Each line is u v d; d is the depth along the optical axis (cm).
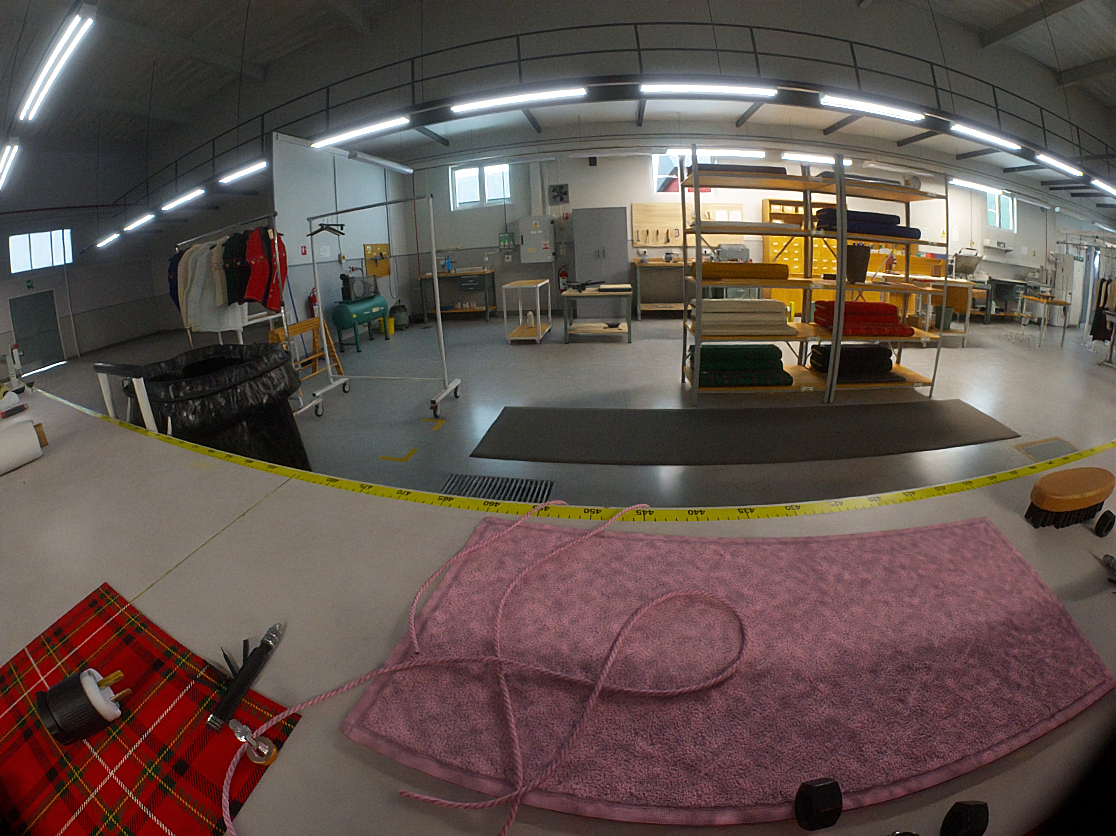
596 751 14.0
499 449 239.0
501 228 706.7
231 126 780.7
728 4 507.7
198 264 245.2
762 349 291.8
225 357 96.4
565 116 588.2
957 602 14.6
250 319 361.5
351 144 588.9
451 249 736.2
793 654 17.1
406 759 13.5
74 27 83.4
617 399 307.4
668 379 343.6
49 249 599.5
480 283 681.2
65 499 30.0
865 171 526.6
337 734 14.6
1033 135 351.1
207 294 255.2
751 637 19.3
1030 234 418.4
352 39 667.2
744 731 13.2
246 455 72.9
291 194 444.2
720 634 20.2
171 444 50.1
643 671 18.7
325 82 703.7
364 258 617.4
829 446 196.0
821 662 15.7
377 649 21.2
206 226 868.8
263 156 481.5
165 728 10.9
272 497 38.6
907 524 24.6
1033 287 415.5
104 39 346.5
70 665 11.1
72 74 376.7
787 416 243.5
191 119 806.1
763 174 230.7
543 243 676.5
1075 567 9.3
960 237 490.9
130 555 24.8
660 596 24.1
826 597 20.4
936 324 369.3
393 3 604.5
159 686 13.6
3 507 23.1
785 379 261.9
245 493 38.9
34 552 19.4
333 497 39.5
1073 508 12.5
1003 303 481.1
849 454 183.0
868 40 449.1
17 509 24.2
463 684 18.6
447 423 282.1
